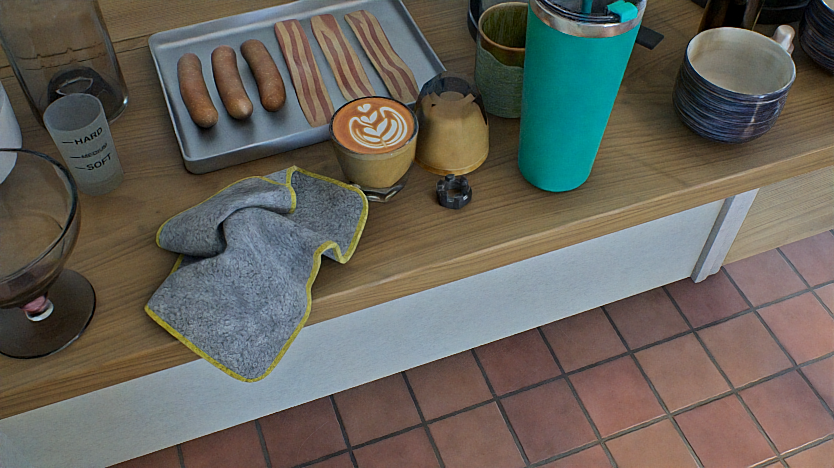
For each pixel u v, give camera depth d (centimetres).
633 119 80.6
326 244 64.4
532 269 154.6
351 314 143.8
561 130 67.2
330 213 71.0
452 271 70.7
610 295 174.2
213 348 63.8
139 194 74.0
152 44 85.2
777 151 78.0
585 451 155.2
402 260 69.5
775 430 158.1
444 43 87.9
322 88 81.7
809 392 163.3
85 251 69.8
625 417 159.7
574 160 70.2
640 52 87.2
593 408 160.9
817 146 78.4
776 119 75.3
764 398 162.4
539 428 158.2
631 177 75.7
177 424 150.3
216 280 62.7
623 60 62.5
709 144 78.5
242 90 79.0
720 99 72.4
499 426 158.4
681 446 155.9
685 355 168.6
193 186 74.6
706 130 75.3
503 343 170.2
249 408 155.3
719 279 180.8
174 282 64.2
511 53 73.0
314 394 160.2
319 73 83.2
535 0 60.2
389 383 164.1
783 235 188.8
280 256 65.8
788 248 186.4
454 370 166.1
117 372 64.3
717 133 75.0
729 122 73.5
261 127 79.1
